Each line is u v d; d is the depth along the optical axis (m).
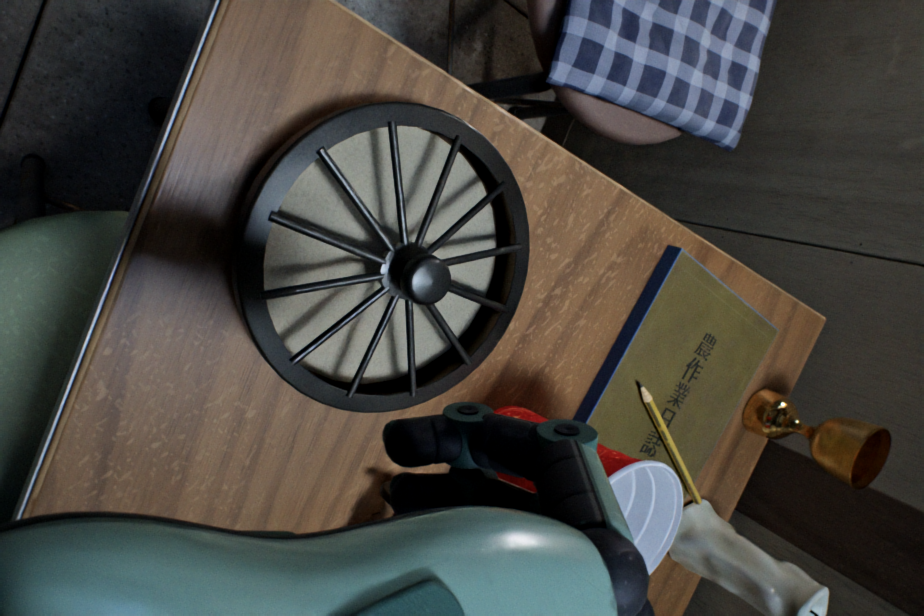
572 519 0.105
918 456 0.495
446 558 0.077
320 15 0.274
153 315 0.275
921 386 0.507
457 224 0.301
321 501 0.346
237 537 0.072
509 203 0.317
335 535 0.079
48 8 0.664
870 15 0.634
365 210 0.275
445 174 0.291
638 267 0.417
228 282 0.287
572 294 0.394
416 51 0.876
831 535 0.525
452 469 0.150
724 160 0.721
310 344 0.283
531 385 0.399
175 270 0.274
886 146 0.584
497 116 0.331
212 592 0.062
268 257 0.286
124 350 0.273
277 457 0.325
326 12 0.274
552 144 0.355
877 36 0.621
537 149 0.350
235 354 0.298
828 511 0.532
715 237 0.700
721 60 0.586
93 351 0.268
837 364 0.562
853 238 0.583
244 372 0.303
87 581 0.058
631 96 0.547
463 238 0.335
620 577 0.094
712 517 0.517
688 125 0.589
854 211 0.589
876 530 0.502
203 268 0.280
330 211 0.295
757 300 0.494
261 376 0.308
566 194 0.369
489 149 0.303
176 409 0.292
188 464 0.302
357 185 0.298
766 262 0.644
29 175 0.590
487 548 0.081
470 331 0.356
